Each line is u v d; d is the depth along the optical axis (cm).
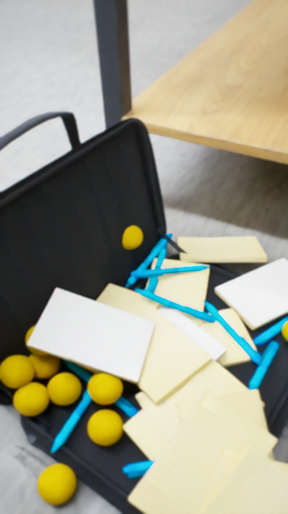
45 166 50.9
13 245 52.2
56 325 56.2
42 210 54.1
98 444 54.5
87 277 65.2
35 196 52.5
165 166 102.2
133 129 63.2
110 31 64.0
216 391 53.8
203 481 45.8
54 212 55.9
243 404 49.4
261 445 47.6
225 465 45.7
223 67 89.4
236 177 98.2
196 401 48.9
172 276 72.3
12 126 118.4
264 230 84.8
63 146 110.0
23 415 57.4
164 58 152.2
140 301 64.3
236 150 68.8
